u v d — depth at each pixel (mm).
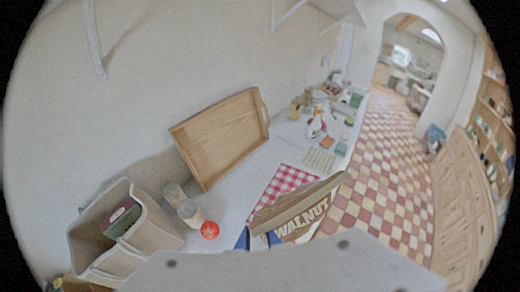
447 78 1068
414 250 796
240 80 648
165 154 510
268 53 697
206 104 567
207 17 376
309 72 1192
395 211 1185
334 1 545
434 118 1631
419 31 1931
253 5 469
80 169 248
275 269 57
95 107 247
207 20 383
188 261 64
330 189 136
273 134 914
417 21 1405
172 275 51
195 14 341
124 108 324
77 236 207
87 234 251
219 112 620
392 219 1126
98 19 136
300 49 912
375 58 2020
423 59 2904
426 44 2443
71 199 223
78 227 217
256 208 573
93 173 291
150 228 298
